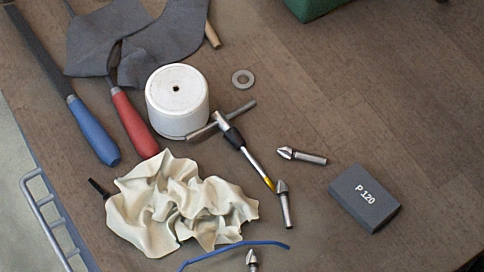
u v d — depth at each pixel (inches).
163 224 37.67
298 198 38.40
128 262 36.72
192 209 36.90
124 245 37.19
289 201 38.32
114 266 36.61
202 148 39.99
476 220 37.49
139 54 41.85
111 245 37.20
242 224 37.71
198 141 40.21
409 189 38.52
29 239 74.59
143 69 42.28
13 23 44.49
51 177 39.19
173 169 38.64
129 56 41.85
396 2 44.89
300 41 43.48
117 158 38.85
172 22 44.08
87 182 39.03
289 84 41.98
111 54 42.16
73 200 38.50
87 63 41.56
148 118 40.98
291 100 41.44
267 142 40.11
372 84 41.89
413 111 40.94
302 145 39.99
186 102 38.42
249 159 39.17
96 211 38.17
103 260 36.78
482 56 42.78
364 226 37.25
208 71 42.50
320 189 38.64
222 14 44.56
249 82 41.89
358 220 37.43
